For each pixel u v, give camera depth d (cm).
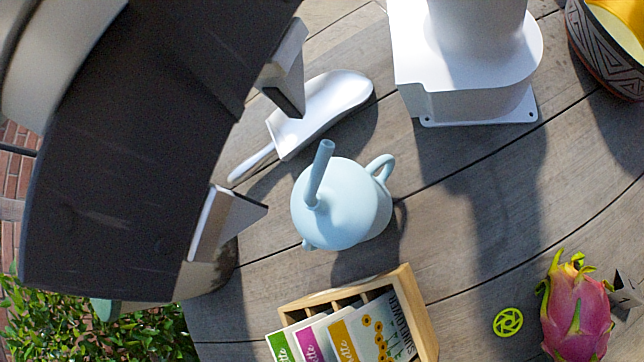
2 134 47.3
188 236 6.8
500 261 19.4
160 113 5.3
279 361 16.9
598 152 15.3
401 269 20.4
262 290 31.3
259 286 31.6
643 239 10.2
